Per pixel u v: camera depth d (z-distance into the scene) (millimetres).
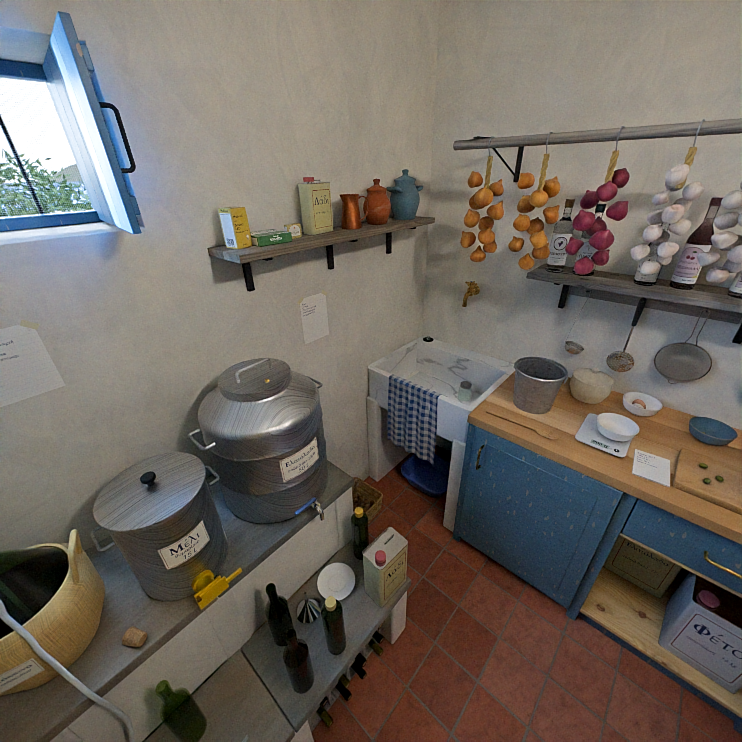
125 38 855
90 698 828
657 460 1274
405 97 1578
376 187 1455
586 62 1311
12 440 937
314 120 1288
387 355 2100
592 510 1318
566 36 1321
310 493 1250
